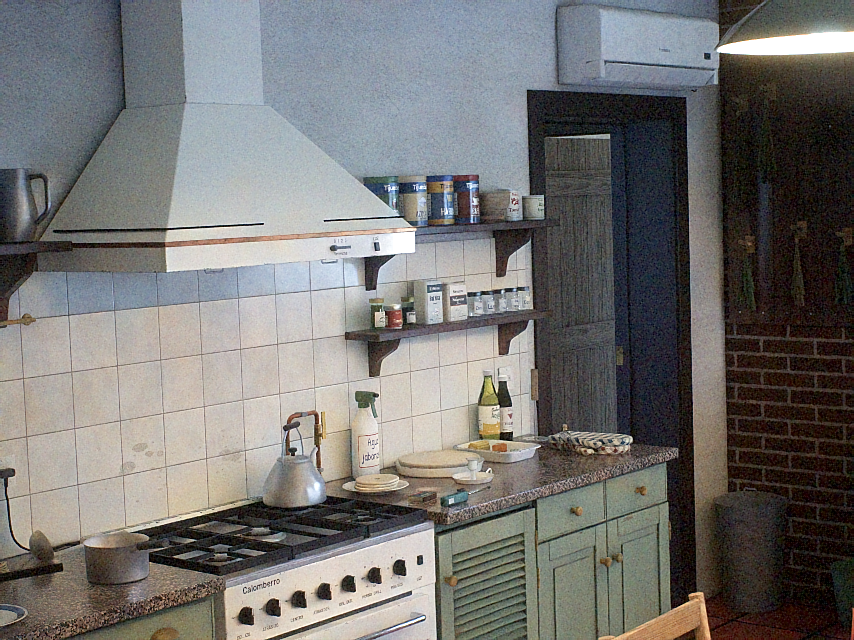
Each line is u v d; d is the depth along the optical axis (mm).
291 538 4118
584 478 4758
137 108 4087
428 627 4189
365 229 4137
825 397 6395
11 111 3880
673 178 6316
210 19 4035
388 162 4974
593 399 8277
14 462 3901
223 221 3784
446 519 4253
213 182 3848
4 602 3457
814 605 6459
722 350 6663
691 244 6440
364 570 4042
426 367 5130
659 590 5194
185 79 3976
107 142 4061
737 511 6331
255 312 4527
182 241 3641
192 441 4354
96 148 4084
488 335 5382
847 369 6320
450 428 5235
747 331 6603
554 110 5642
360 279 4871
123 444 4166
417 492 4563
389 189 4752
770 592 6376
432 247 5137
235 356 4471
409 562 4180
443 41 5169
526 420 5567
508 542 4536
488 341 5383
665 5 6233
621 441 5100
